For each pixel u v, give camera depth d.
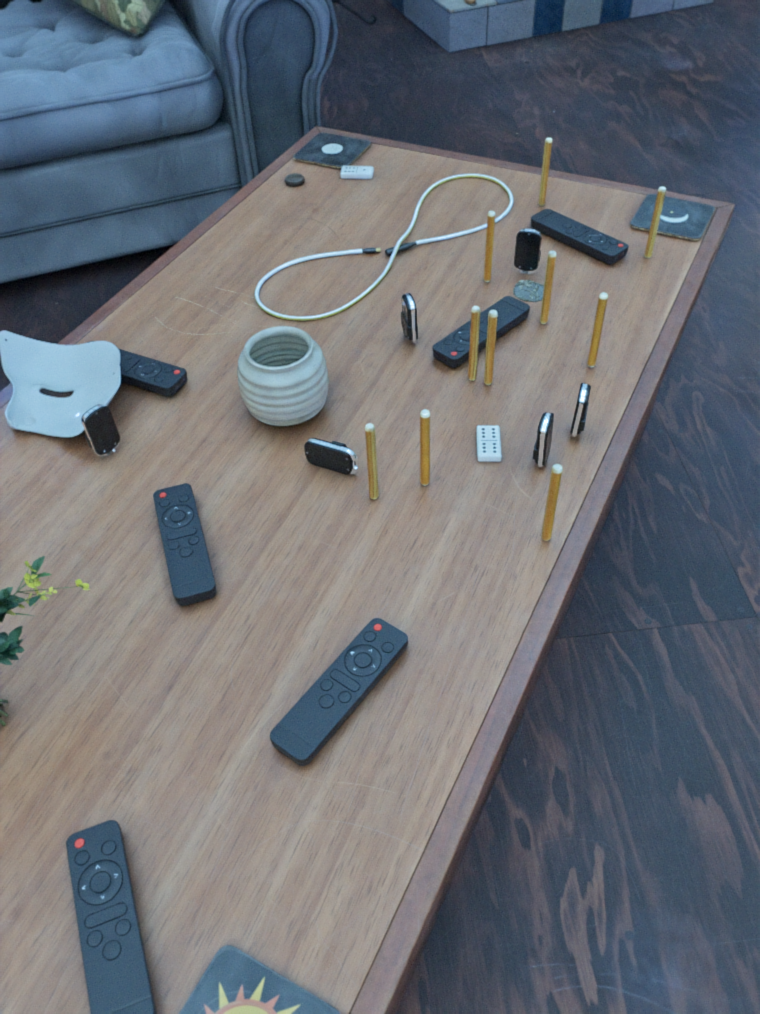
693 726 1.157
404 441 0.955
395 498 0.897
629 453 0.951
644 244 1.207
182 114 1.719
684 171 2.183
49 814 0.681
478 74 2.638
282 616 0.802
